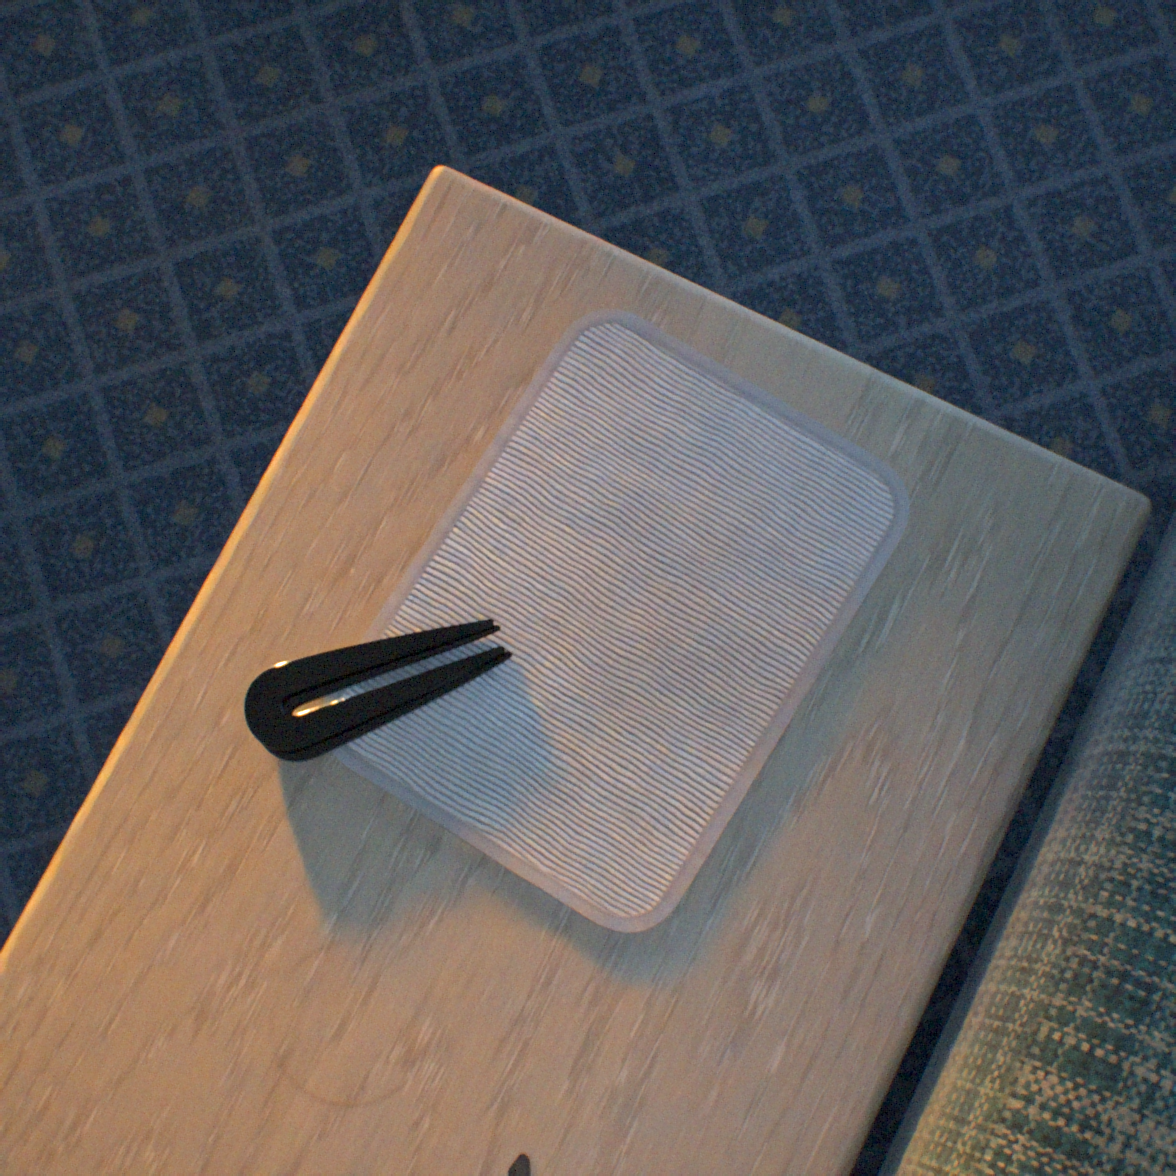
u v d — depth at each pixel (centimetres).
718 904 87.7
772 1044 86.5
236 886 87.9
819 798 88.7
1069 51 180.8
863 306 175.9
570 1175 85.5
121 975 87.1
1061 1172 78.4
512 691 89.3
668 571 90.4
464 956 87.3
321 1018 86.8
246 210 177.7
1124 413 173.9
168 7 181.7
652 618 90.0
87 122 179.4
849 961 87.2
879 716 89.4
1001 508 91.3
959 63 180.5
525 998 86.9
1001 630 90.2
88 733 168.4
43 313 175.8
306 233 177.3
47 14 181.6
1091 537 91.0
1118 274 176.5
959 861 88.1
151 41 181.0
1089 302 176.0
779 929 87.5
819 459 91.5
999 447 91.9
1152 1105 78.5
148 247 177.1
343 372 92.6
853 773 88.9
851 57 180.7
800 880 88.0
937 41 181.0
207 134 179.2
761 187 178.1
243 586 90.6
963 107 179.7
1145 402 174.1
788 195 178.0
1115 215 177.6
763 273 176.5
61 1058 86.4
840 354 93.0
